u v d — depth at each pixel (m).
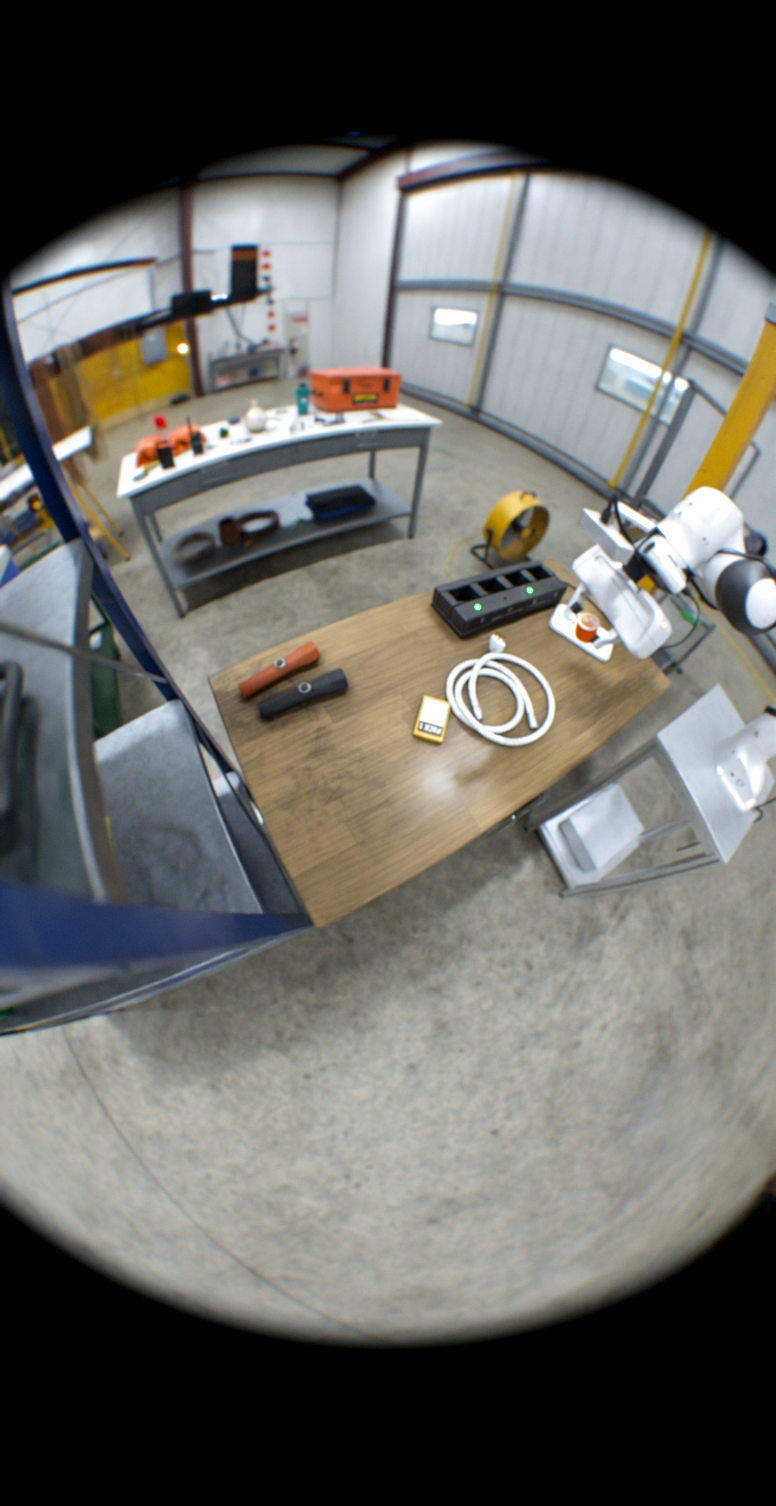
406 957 1.280
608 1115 0.899
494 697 0.720
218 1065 0.985
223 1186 0.650
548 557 2.511
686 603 1.825
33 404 0.130
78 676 0.231
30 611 0.247
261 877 0.900
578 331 2.068
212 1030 1.056
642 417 2.284
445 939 1.321
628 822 1.327
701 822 0.674
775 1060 0.811
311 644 0.693
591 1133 0.857
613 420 2.669
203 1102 0.883
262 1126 0.870
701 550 0.325
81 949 0.111
